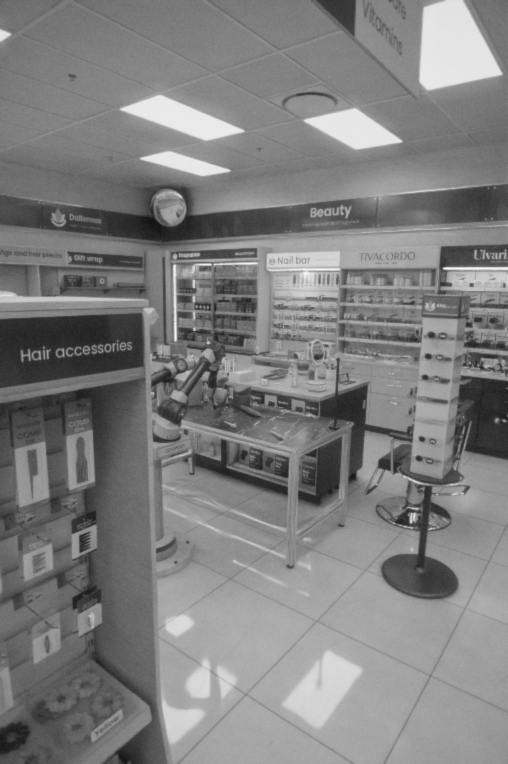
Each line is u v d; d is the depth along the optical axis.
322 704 1.965
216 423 3.272
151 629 1.319
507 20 2.683
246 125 4.639
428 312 2.523
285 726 1.859
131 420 1.230
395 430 5.686
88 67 3.414
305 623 2.459
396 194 5.611
